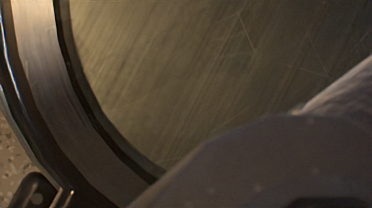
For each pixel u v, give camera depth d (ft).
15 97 0.722
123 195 0.746
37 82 0.708
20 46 0.701
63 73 0.709
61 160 0.737
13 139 1.246
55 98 0.713
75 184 0.747
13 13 0.697
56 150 0.734
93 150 0.729
